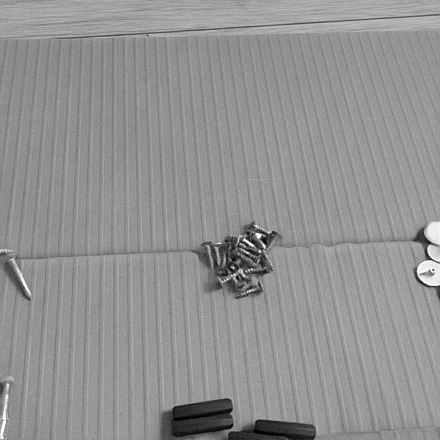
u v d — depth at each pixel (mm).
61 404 335
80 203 405
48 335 355
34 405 334
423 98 469
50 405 334
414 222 409
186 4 523
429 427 339
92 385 341
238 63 481
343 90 470
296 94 466
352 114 457
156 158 428
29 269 378
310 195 416
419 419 340
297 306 373
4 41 482
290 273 385
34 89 457
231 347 356
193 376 346
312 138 443
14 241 388
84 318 362
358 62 487
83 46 483
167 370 347
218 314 367
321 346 359
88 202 406
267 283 380
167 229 397
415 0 540
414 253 396
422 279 385
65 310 364
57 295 369
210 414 331
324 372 351
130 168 423
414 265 392
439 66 489
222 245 394
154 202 408
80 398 337
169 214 404
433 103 467
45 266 379
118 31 501
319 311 371
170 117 448
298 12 524
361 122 453
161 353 352
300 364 353
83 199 407
